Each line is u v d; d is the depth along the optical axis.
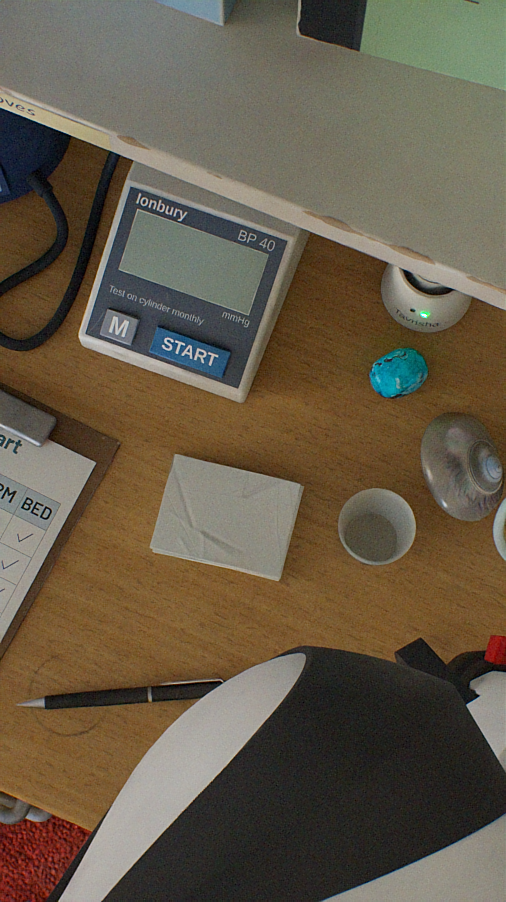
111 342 0.914
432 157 0.560
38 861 1.695
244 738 0.306
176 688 0.880
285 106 0.565
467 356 0.939
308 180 0.558
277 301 0.903
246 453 0.924
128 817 0.312
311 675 0.317
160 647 0.895
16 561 0.904
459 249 0.551
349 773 0.292
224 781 0.297
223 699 0.325
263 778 0.294
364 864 0.289
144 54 0.570
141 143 0.562
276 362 0.938
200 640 0.896
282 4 0.575
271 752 0.298
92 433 0.924
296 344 0.941
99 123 0.564
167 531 0.898
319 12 0.550
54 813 0.874
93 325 0.914
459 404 0.931
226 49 0.571
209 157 0.560
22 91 0.567
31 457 0.919
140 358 0.914
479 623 0.898
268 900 0.284
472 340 0.941
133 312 0.909
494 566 0.907
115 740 0.882
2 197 0.954
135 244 0.900
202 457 0.923
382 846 0.290
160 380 0.935
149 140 0.562
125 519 0.914
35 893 1.687
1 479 0.916
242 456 0.924
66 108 0.565
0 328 0.944
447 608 0.901
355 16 0.546
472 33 0.534
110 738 0.882
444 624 0.898
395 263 0.565
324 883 0.287
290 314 0.946
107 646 0.896
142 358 0.914
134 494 0.918
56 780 0.877
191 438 0.926
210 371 0.904
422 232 0.553
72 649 0.895
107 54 0.570
